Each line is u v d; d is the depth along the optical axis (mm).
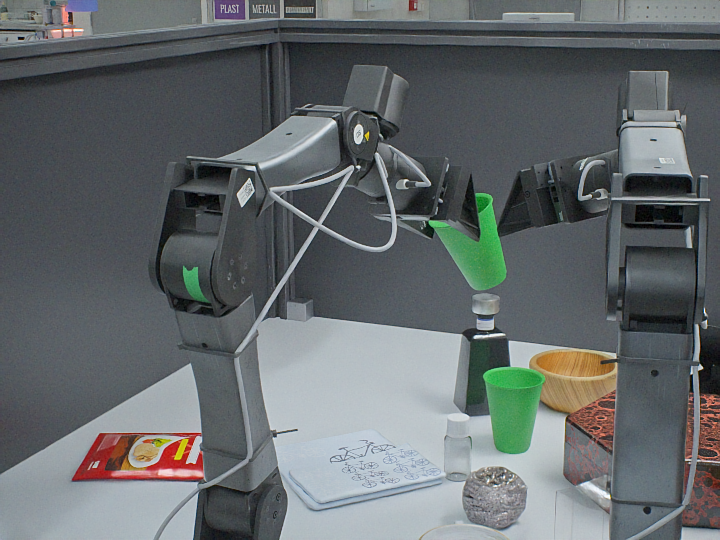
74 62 1550
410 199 1341
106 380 1758
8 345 1543
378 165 1266
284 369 1945
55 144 1592
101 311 1729
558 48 1920
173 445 1606
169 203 1062
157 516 1430
